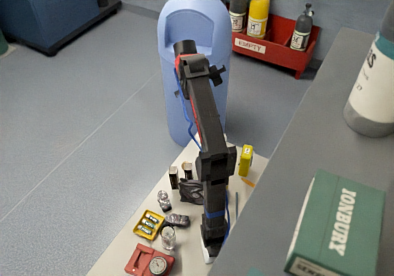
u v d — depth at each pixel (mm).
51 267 1896
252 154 1165
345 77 661
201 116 737
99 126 2632
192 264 1021
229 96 2864
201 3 1775
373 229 382
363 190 417
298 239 374
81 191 2232
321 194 413
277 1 2871
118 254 1043
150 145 2498
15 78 3040
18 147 2491
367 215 394
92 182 2280
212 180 783
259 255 424
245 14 2956
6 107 2783
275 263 417
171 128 2446
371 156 529
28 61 3212
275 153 534
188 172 1140
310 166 516
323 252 364
